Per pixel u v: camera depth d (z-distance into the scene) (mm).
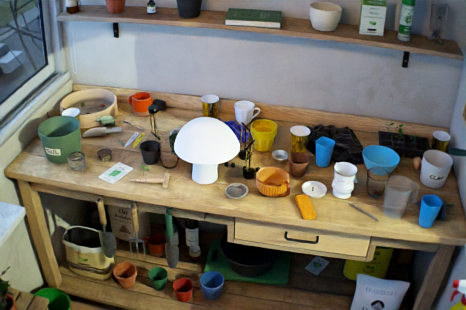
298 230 1742
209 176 1795
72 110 2067
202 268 2391
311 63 2066
